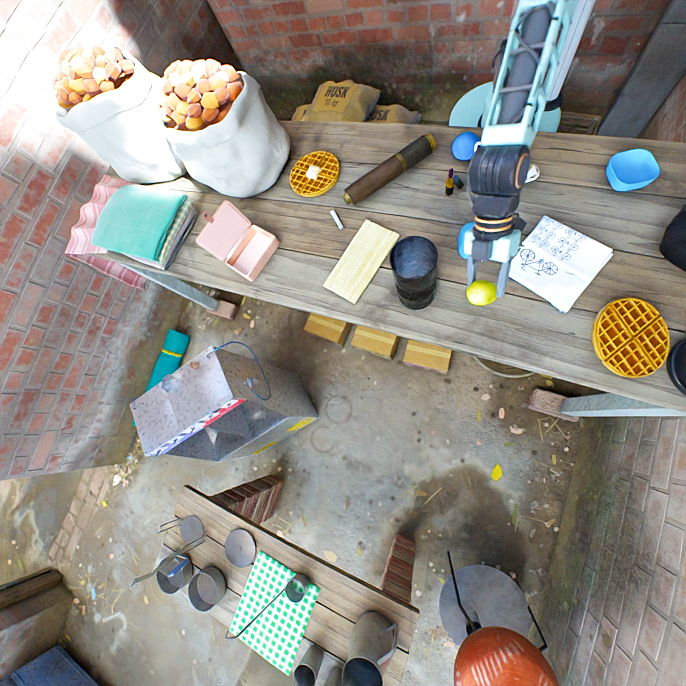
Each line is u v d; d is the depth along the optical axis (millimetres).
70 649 1921
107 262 1473
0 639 1629
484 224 512
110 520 2067
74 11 1252
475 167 466
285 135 963
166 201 1032
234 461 1916
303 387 1902
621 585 913
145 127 967
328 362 1901
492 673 798
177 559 1051
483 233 518
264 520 1657
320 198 974
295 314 2041
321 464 1767
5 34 1093
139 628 1826
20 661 1761
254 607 989
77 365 1695
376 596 905
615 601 915
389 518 1603
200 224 1094
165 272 1086
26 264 1363
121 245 1041
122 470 2129
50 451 1668
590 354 671
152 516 1984
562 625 1135
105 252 1209
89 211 1269
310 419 1747
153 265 1058
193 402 1122
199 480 1951
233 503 1310
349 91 1828
